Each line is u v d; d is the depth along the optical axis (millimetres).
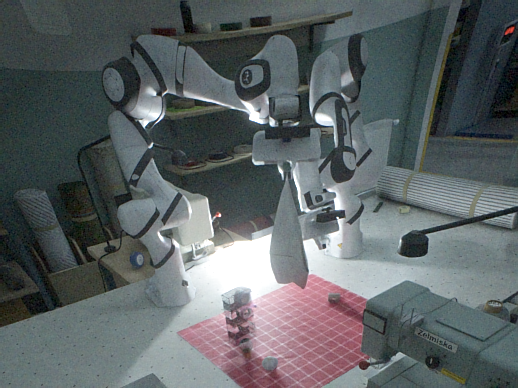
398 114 4548
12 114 2658
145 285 1780
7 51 2567
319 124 1524
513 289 1555
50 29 2624
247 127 3555
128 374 1318
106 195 2974
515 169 4033
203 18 3030
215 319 1539
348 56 1466
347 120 1420
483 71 6392
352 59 1466
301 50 3548
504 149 5711
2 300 2571
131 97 1251
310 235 1449
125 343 1453
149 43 1222
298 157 1209
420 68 4385
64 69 2707
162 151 3230
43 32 2614
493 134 6149
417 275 1692
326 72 1427
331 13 3449
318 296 1619
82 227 2954
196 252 1931
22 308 2787
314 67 1452
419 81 4432
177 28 2960
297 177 1428
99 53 2771
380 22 3907
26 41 2591
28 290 2630
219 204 3740
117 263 1963
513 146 5753
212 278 1796
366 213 2253
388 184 2297
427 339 965
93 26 2717
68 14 2647
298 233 1307
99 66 2792
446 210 2112
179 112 2962
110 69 1227
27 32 2584
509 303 1524
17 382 1321
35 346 1469
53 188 2923
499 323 928
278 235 1320
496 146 5858
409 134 4718
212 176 3572
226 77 3270
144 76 1257
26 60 2613
